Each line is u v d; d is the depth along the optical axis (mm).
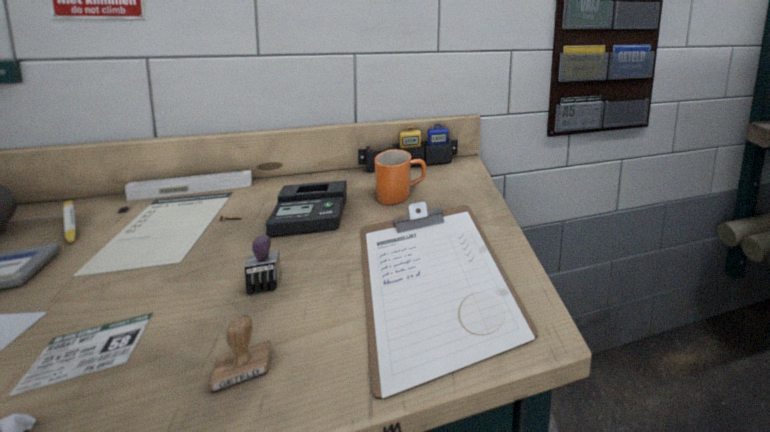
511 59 1069
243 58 856
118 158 781
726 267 1501
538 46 1082
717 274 1506
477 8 1006
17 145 757
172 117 832
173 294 555
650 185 1311
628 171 1268
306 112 917
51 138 772
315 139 896
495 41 1039
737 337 1460
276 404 419
